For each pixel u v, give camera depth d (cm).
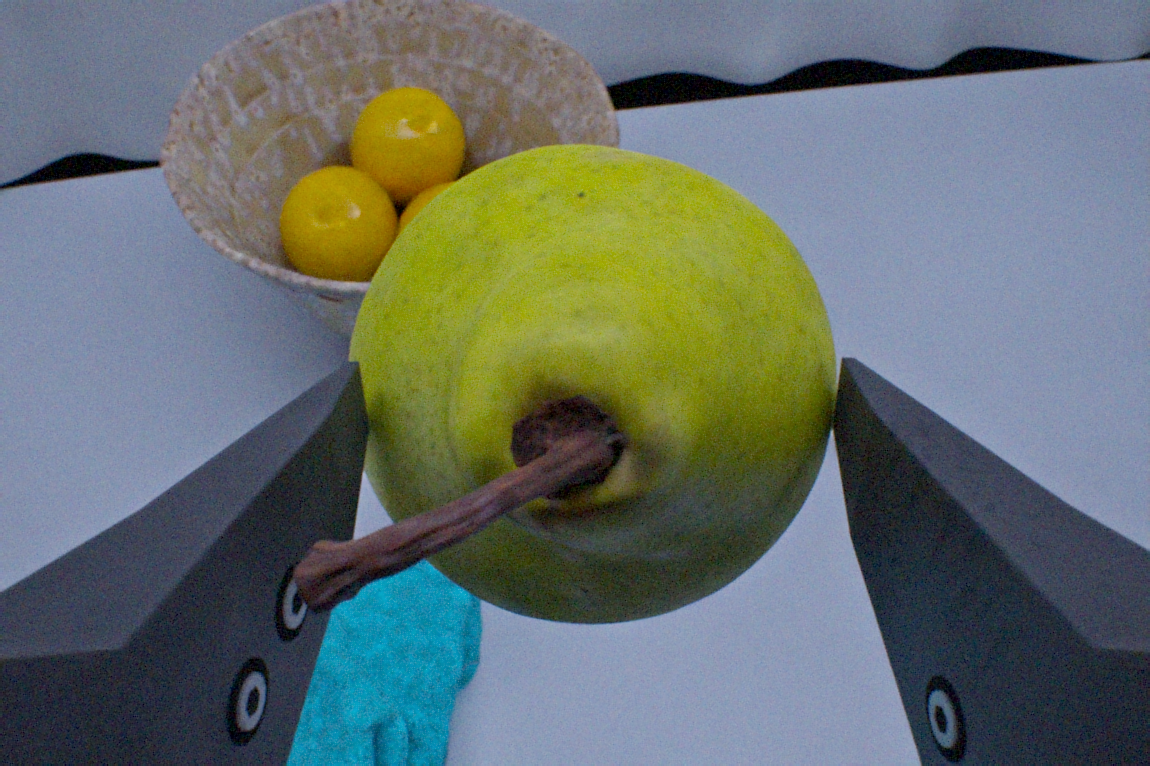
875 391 11.4
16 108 62.9
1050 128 68.6
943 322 58.2
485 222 12.3
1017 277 60.3
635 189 12.0
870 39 71.8
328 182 51.7
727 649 46.6
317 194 51.4
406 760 42.4
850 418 11.9
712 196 12.4
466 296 11.8
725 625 47.3
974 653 9.0
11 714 6.2
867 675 45.7
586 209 11.7
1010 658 8.4
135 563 8.5
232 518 9.1
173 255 61.6
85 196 64.8
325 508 11.2
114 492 51.6
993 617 8.6
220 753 9.1
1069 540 8.5
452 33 56.5
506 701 45.1
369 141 53.4
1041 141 67.8
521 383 9.4
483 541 12.4
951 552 9.3
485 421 9.5
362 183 52.2
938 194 64.6
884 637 11.1
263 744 10.0
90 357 56.9
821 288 59.8
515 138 57.1
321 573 7.9
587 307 9.6
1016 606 8.2
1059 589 7.8
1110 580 7.9
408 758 42.3
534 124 55.7
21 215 63.8
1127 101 70.5
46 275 60.7
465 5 55.8
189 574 8.4
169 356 56.9
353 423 12.2
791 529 50.3
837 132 68.2
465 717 44.7
